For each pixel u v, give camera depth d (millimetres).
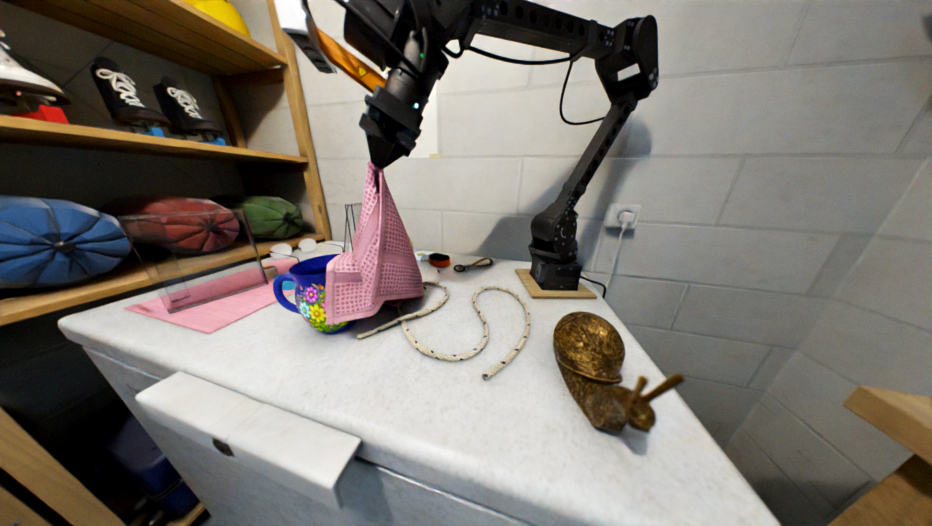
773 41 461
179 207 552
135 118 488
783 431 645
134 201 568
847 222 521
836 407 548
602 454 189
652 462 183
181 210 553
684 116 538
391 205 310
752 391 711
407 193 805
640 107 554
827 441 556
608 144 450
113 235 453
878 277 505
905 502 214
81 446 584
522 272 571
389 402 230
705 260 626
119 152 637
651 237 643
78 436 572
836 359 557
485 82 626
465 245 812
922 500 205
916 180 467
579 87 573
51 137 411
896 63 427
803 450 598
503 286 505
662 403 235
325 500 181
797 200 532
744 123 513
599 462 183
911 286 461
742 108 506
